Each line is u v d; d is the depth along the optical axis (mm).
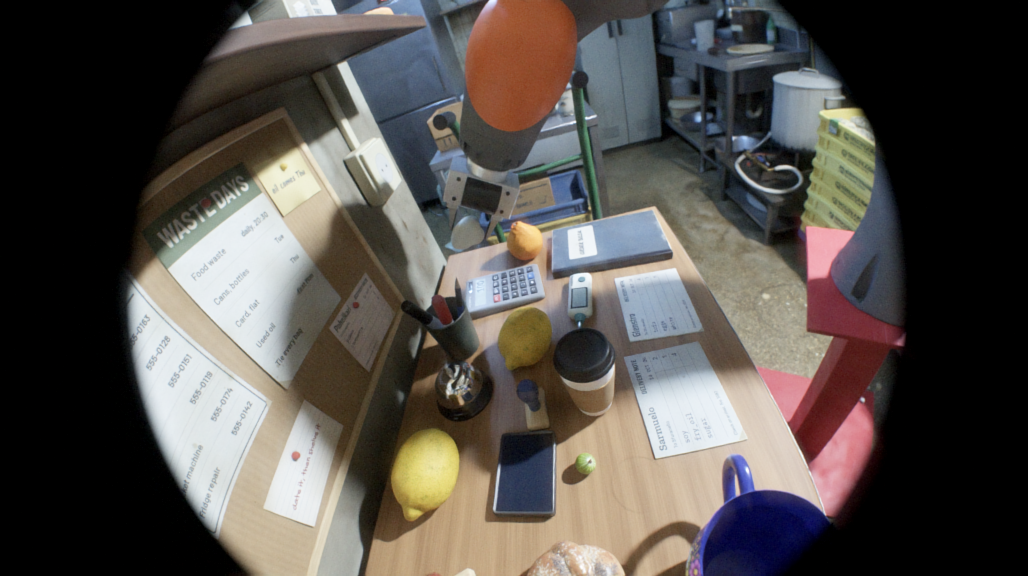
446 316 462
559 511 337
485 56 343
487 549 326
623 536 302
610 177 2654
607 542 302
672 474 331
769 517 234
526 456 382
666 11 2106
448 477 354
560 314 551
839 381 691
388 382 508
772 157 1571
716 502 299
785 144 1473
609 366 339
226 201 286
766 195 1503
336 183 479
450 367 461
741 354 406
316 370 362
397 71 2396
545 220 1807
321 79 458
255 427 272
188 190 249
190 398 222
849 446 861
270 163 346
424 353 573
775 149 1800
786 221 1583
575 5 375
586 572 268
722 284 1523
